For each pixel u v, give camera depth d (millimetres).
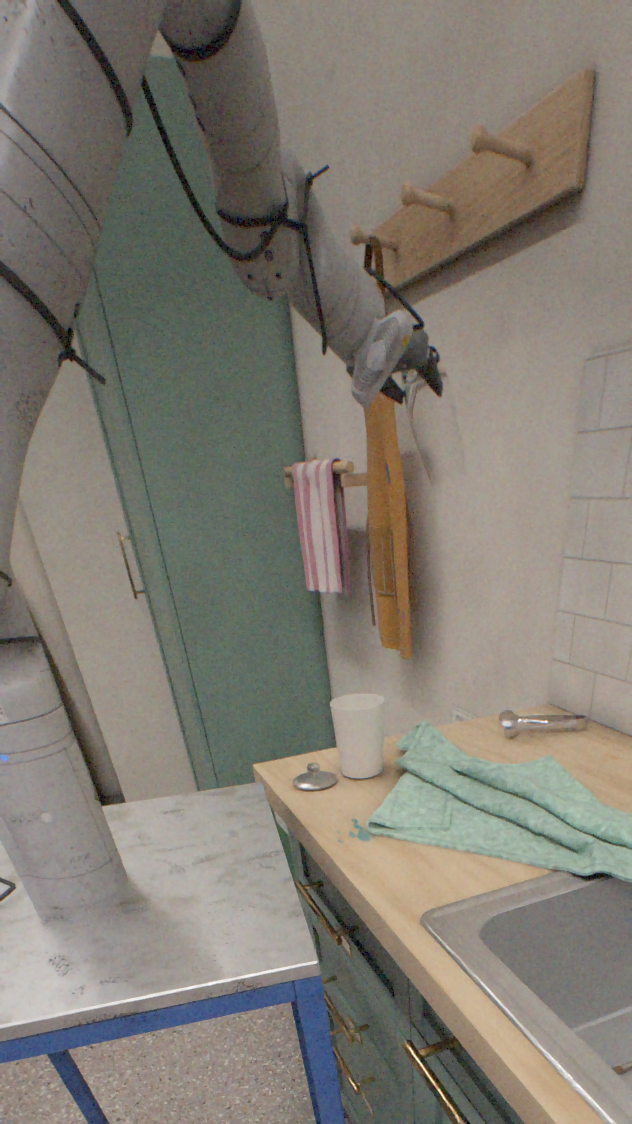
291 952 543
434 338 1163
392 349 715
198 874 660
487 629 1294
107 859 623
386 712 1876
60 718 543
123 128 380
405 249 1132
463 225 991
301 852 1078
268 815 766
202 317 1583
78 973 537
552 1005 768
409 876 714
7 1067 1840
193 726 2320
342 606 1926
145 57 373
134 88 375
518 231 923
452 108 962
